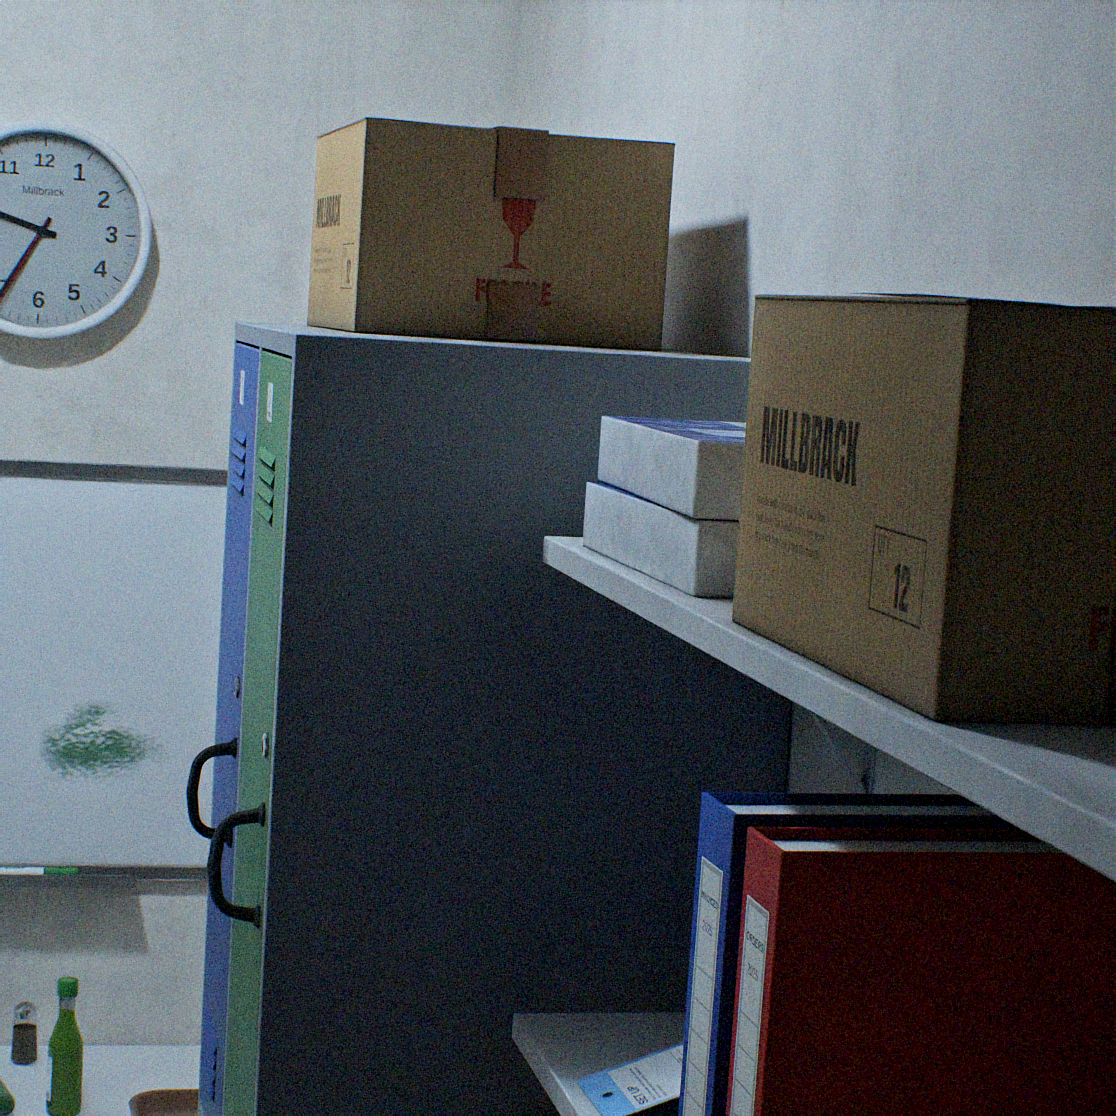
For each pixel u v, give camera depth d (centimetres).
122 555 324.5
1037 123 155.6
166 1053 330.9
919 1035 130.1
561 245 216.6
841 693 117.0
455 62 327.8
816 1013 128.4
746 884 132.5
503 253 215.2
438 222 213.4
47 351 320.0
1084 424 107.5
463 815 194.8
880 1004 129.3
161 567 325.9
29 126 311.6
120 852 329.3
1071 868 131.0
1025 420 106.8
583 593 194.9
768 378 134.1
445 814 194.5
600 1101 169.3
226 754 223.9
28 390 320.0
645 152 217.5
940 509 107.9
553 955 198.1
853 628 118.7
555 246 216.5
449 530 191.7
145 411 323.9
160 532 325.3
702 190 234.5
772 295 133.9
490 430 191.5
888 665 113.7
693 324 235.9
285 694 190.3
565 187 216.0
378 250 212.2
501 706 194.5
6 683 323.0
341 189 222.5
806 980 128.1
